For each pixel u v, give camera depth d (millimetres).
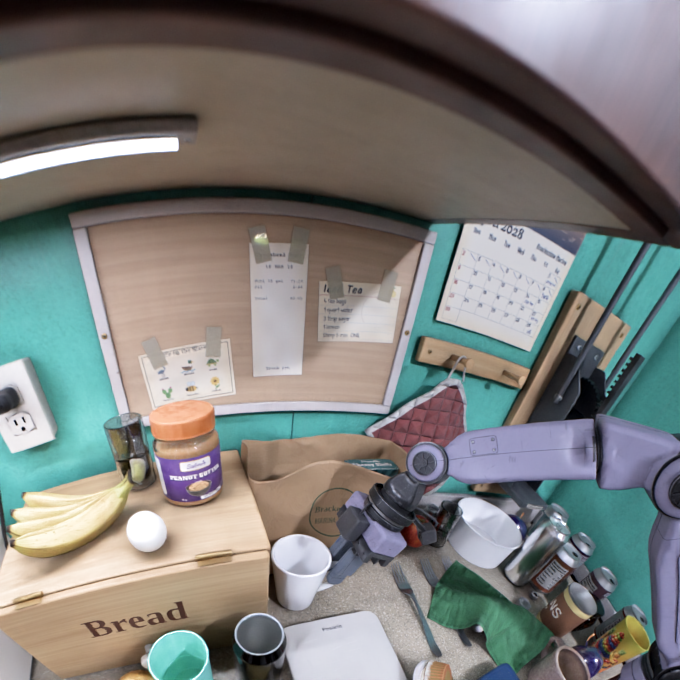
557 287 198
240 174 105
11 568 319
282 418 413
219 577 341
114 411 341
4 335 199
